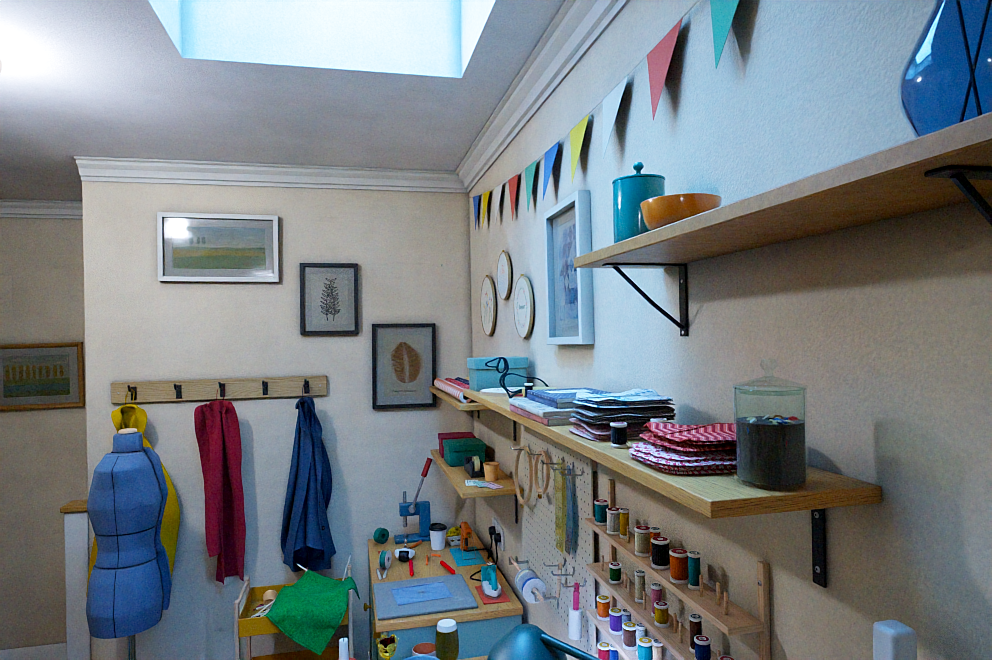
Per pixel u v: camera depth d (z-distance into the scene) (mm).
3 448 3472
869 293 736
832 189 550
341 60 1844
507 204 2371
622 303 1397
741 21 962
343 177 2940
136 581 2218
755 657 959
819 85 807
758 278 934
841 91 772
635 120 1318
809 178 575
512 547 2397
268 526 2890
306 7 1823
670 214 917
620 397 1086
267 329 2894
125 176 2743
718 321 1037
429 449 3058
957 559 636
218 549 2729
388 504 3013
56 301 3534
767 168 910
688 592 1031
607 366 1485
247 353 2874
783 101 874
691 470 797
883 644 634
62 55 1721
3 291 3476
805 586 850
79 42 1648
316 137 2469
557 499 1807
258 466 2882
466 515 3097
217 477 2727
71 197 3408
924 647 674
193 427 2821
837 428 789
